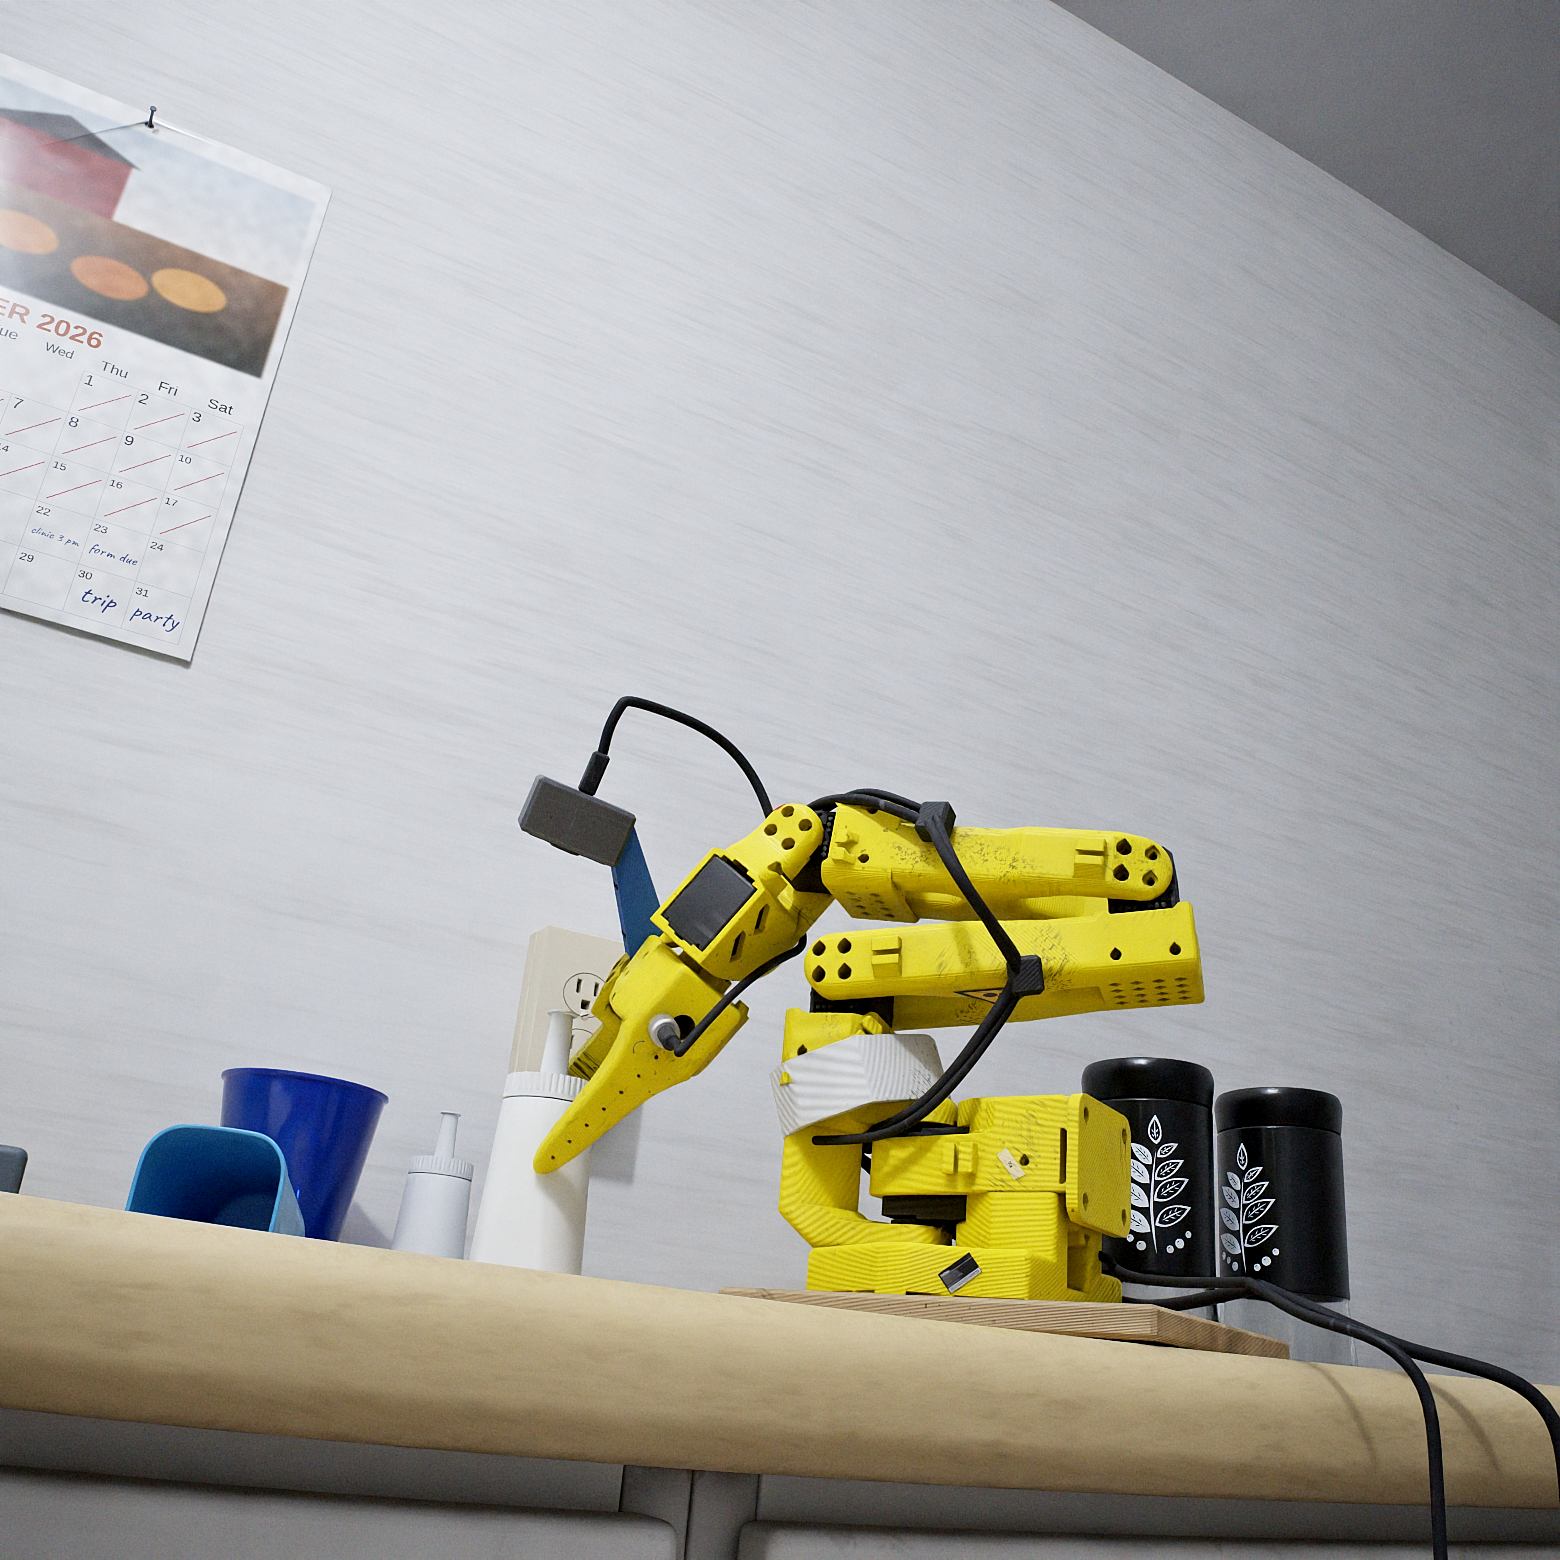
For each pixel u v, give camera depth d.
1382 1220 1.318
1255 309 1.698
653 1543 0.301
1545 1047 1.524
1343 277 1.827
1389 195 1.921
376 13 1.190
